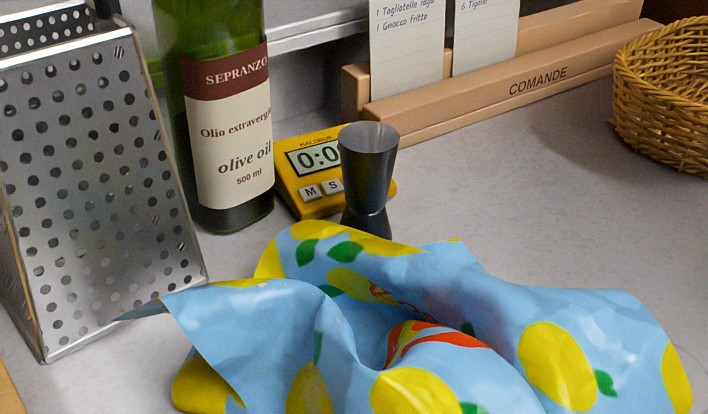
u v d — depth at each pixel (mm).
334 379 306
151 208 415
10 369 408
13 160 348
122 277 422
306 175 533
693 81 711
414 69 610
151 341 427
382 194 475
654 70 678
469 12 617
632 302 384
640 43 638
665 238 518
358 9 575
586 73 708
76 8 389
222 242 504
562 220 533
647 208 547
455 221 529
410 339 350
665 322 449
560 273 484
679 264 494
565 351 334
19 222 363
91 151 374
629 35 720
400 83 608
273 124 640
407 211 538
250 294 337
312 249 425
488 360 318
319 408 322
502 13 641
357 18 580
